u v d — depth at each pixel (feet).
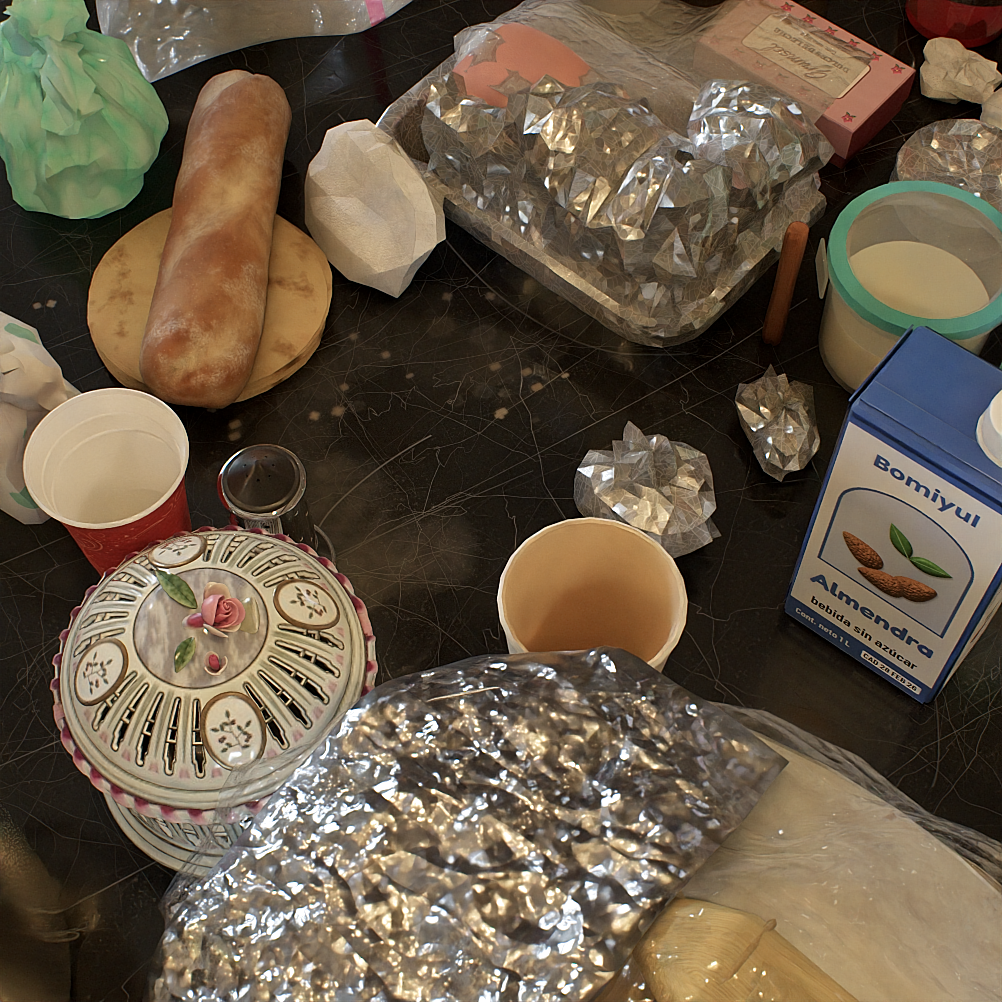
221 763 2.301
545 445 3.027
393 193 3.031
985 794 2.679
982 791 2.682
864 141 3.387
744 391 2.990
